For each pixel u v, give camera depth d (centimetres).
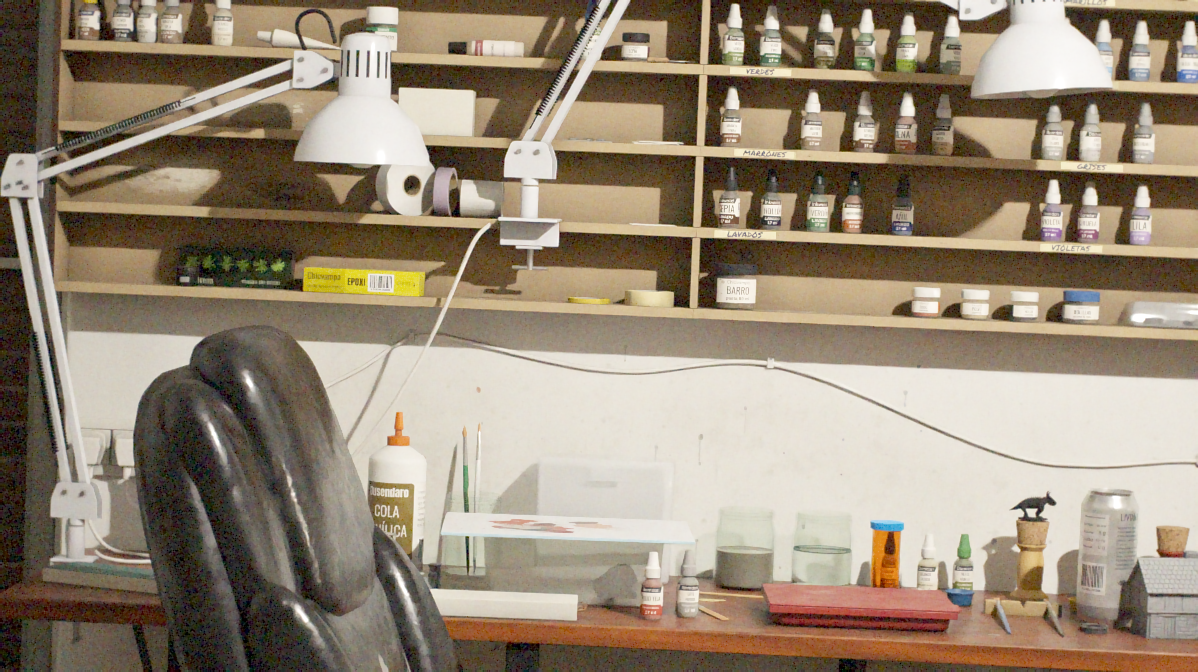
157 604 313.4
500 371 353.3
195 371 264.3
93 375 355.7
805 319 343.2
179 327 354.9
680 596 318.9
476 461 348.6
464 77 351.0
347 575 272.4
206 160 353.0
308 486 267.2
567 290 351.8
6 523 380.9
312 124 330.6
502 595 316.2
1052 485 350.9
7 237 378.7
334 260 353.0
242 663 252.9
